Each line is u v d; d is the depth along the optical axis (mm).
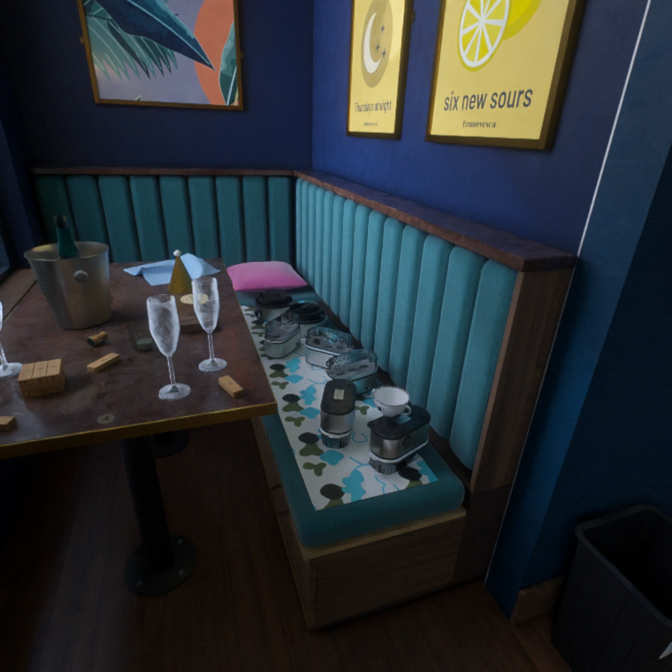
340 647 1189
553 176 943
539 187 984
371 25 1646
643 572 1164
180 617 1245
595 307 881
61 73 2055
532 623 1267
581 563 1062
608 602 1001
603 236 847
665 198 760
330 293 2123
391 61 1532
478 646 1204
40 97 2067
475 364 1048
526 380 1009
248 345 1176
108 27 2030
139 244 2384
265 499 1654
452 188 1297
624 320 864
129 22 2047
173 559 1392
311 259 2328
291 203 2670
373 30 1635
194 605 1278
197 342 1181
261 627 1229
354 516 1031
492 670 1151
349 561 1080
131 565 1377
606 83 805
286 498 1174
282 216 2543
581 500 1112
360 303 1744
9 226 1996
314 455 1199
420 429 1131
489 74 1075
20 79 2016
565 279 913
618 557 1180
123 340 1175
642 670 956
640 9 733
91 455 1834
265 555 1437
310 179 2151
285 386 1514
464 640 1217
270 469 1532
